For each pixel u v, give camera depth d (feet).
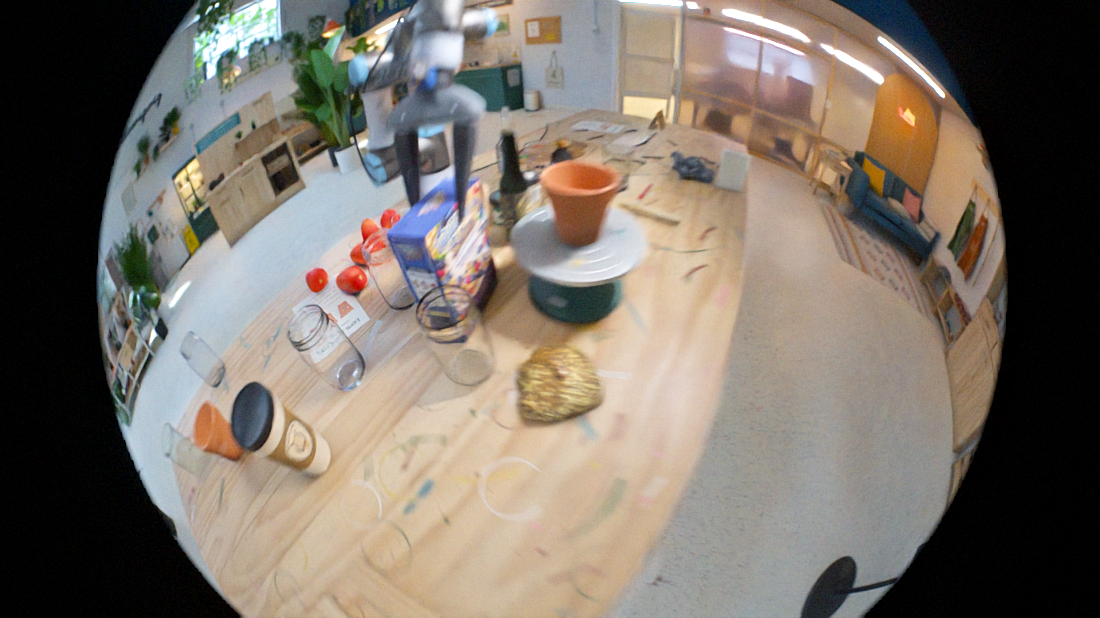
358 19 10.745
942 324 3.110
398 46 0.672
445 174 2.310
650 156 3.087
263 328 1.484
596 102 13.538
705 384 1.226
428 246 1.008
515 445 1.085
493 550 0.765
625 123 4.212
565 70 13.055
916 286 4.545
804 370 3.612
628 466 1.000
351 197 8.593
